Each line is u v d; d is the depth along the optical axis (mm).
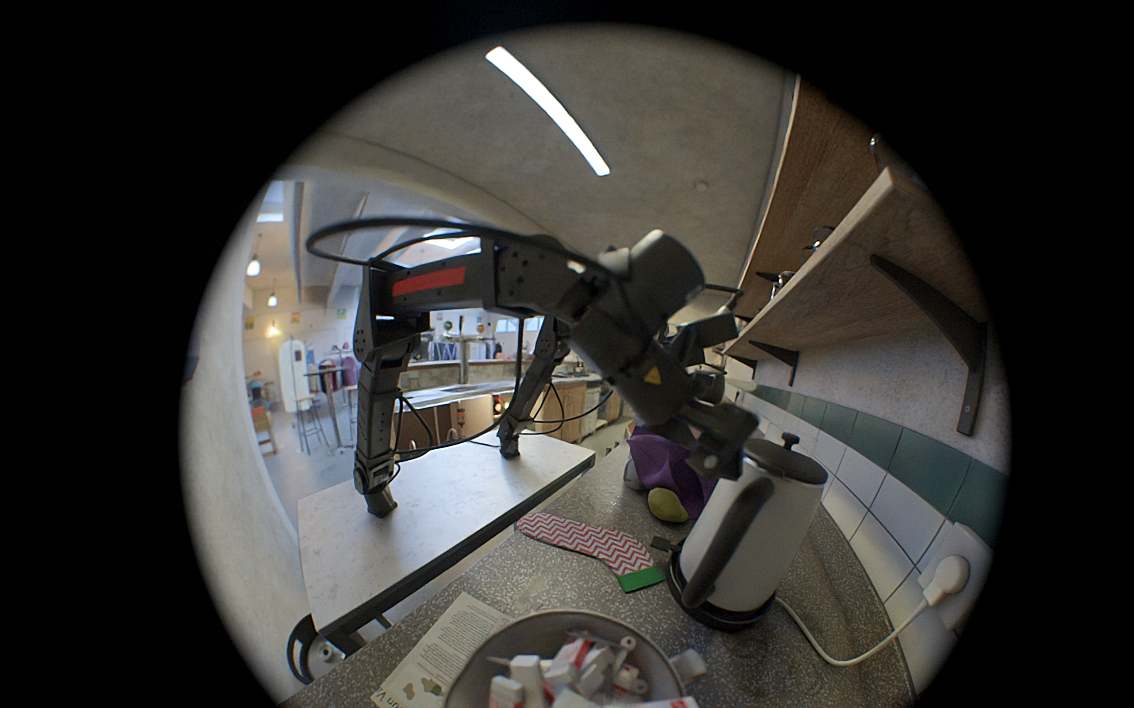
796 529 170
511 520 467
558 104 418
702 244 1944
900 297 95
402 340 226
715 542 162
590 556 326
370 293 154
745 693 121
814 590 232
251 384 1708
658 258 122
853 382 317
